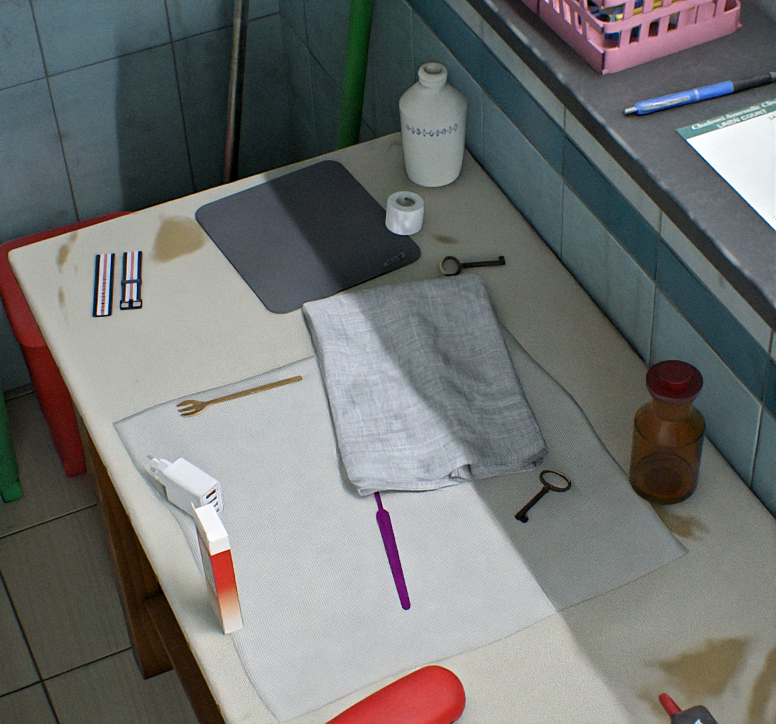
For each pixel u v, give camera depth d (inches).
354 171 87.08
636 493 71.00
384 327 77.88
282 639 66.42
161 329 79.28
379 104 99.26
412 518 70.51
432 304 78.55
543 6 58.14
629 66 56.39
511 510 70.61
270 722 63.79
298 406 75.34
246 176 119.01
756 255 49.57
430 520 70.40
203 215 84.84
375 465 71.44
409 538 69.76
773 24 57.88
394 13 92.17
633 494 70.96
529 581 67.96
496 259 81.84
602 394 75.19
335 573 68.63
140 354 78.14
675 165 52.68
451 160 84.78
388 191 85.82
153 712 102.20
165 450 73.78
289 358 77.57
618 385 75.54
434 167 84.78
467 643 65.94
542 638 66.02
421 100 82.84
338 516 70.75
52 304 80.80
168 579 68.82
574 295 79.82
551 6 57.60
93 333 79.26
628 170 53.74
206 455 73.47
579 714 63.51
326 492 71.71
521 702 63.98
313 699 64.39
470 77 85.24
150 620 100.57
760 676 64.38
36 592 109.01
